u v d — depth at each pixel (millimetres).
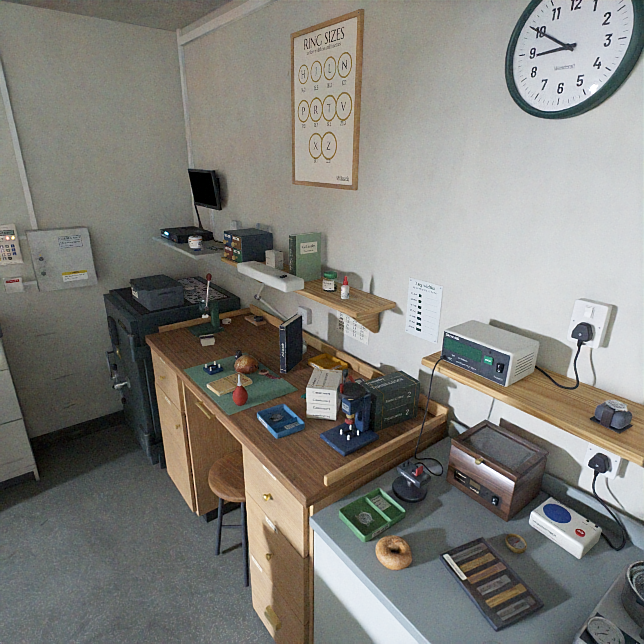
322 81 1669
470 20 1176
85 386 2876
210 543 2149
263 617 1678
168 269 2993
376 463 1317
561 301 1141
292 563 1348
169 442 2297
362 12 1449
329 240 1860
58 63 2308
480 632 886
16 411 2351
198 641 1716
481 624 901
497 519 1164
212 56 2323
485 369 1130
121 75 2498
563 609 933
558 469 1247
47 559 2053
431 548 1075
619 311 1038
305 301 2107
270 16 1858
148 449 2517
